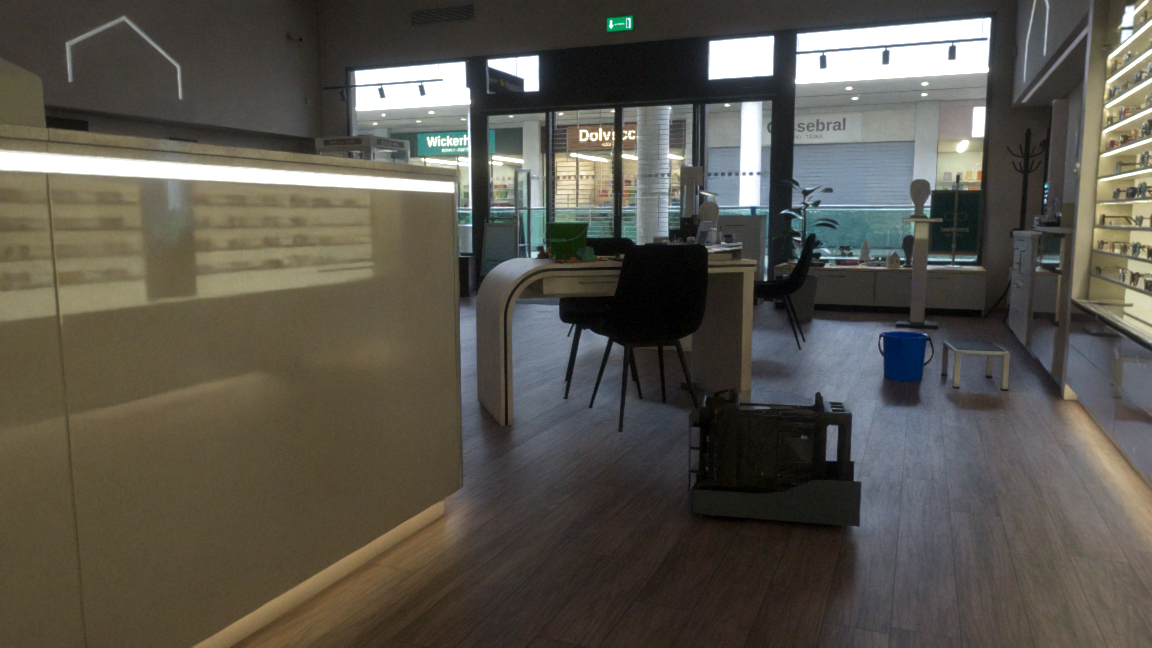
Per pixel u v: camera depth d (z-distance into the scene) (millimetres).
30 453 1361
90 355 1451
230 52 9999
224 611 1766
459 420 2646
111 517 1505
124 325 1511
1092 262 4228
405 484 2378
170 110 9247
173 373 1616
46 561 1395
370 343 2194
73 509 1440
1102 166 4162
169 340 1603
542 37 10151
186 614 1673
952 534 2523
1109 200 3890
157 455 1590
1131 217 3961
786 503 2573
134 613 1560
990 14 8255
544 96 10050
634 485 2988
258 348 1821
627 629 1946
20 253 1330
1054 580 2204
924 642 1885
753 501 2596
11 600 1343
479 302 4255
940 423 3874
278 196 1856
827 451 3416
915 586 2170
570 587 2167
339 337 2075
